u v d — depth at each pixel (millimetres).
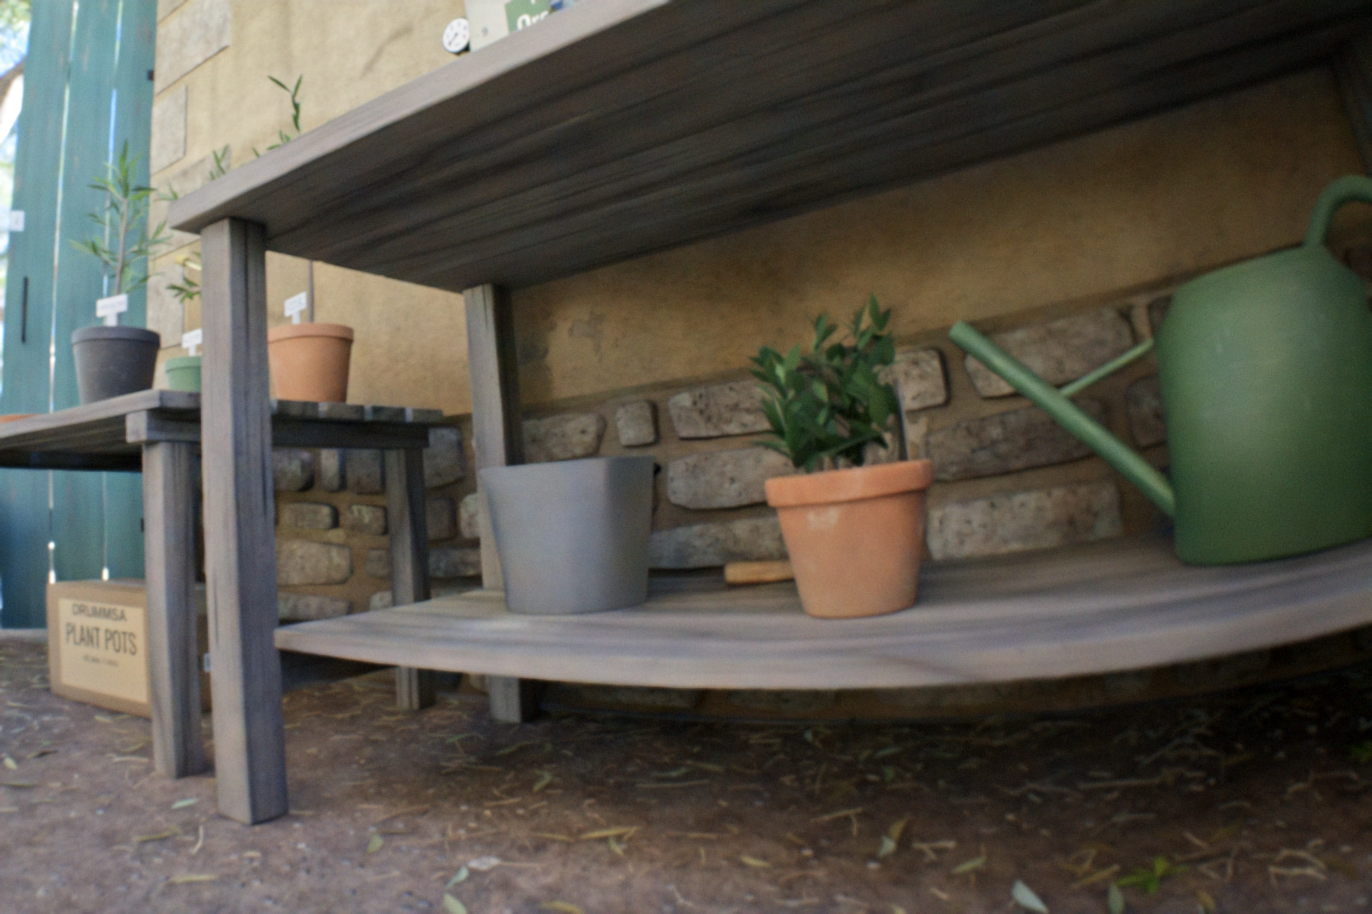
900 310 983
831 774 772
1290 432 385
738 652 572
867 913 470
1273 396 401
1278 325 403
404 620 933
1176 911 300
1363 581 257
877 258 1014
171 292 2220
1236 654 588
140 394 1101
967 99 732
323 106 1892
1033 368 846
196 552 2017
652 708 1158
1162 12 535
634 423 1252
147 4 2786
